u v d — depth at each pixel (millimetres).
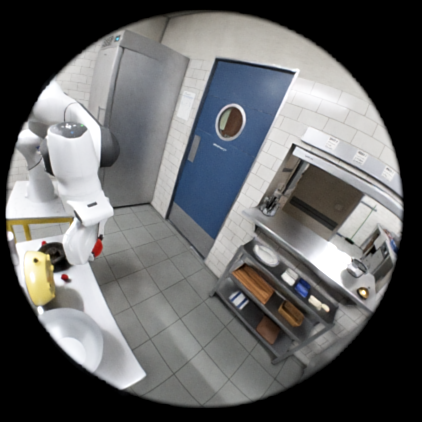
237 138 1589
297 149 1215
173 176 2240
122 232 2012
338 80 951
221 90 1621
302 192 2320
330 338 1187
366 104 869
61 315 393
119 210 2322
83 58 1617
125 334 1166
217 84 1640
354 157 976
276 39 1150
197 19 1606
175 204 2356
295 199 2391
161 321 1346
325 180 2104
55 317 383
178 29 1820
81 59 1608
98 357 365
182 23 1761
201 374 1103
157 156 2292
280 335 1422
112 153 412
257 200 1499
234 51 1414
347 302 1095
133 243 1936
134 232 2084
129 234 2027
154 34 1950
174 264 1895
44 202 861
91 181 338
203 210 2013
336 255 1211
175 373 1059
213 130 1760
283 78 1228
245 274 1538
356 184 997
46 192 857
